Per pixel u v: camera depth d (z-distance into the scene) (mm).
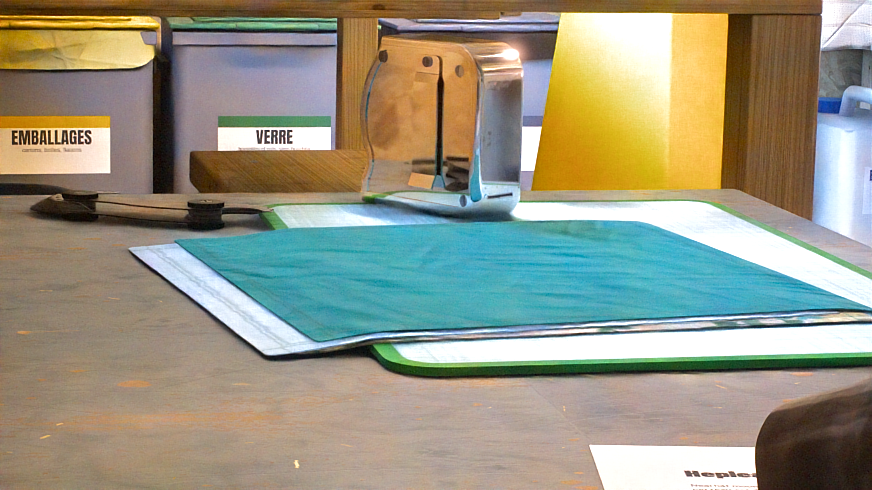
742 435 674
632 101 2700
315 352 766
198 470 622
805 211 1338
